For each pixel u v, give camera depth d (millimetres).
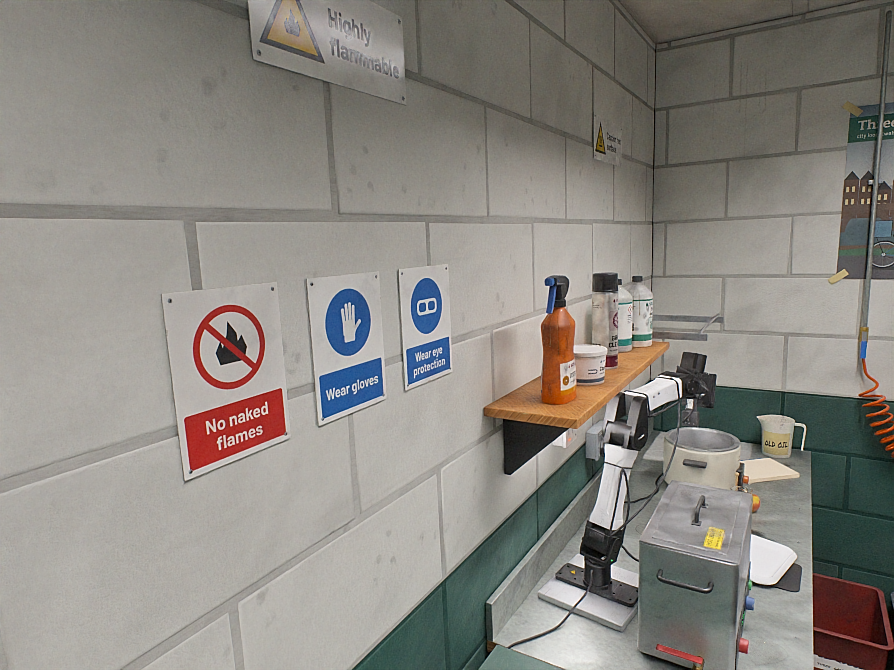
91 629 536
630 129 2024
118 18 530
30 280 480
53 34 485
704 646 1097
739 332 2284
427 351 989
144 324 565
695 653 1109
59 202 496
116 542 552
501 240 1216
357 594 867
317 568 790
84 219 514
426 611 1037
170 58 574
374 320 862
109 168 529
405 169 913
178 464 604
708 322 1931
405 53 900
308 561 775
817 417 2186
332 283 781
